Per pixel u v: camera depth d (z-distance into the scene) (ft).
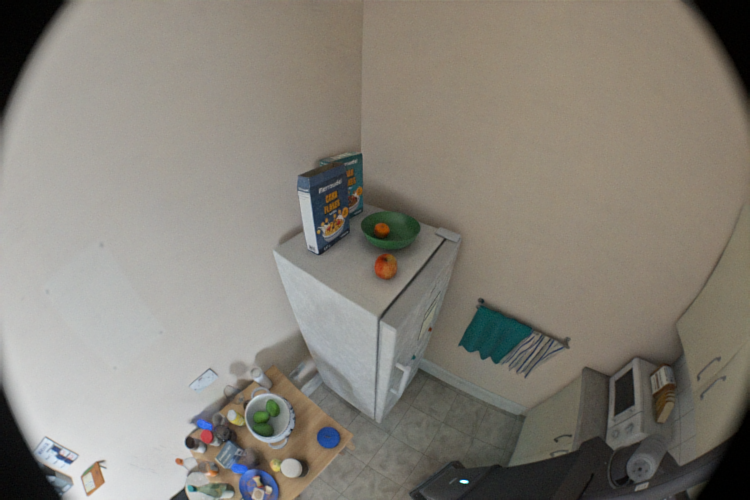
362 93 3.123
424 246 2.885
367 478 3.548
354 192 3.242
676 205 1.066
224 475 1.782
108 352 1.087
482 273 3.509
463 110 2.462
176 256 1.789
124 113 0.823
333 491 3.208
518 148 2.301
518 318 3.439
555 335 3.075
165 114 1.181
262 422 2.424
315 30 1.935
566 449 1.932
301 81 2.227
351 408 5.057
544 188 2.325
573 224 2.255
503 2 1.311
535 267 2.874
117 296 1.215
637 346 1.966
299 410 2.983
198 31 0.966
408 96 2.767
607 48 0.902
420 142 3.059
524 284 3.107
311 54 2.111
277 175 2.593
